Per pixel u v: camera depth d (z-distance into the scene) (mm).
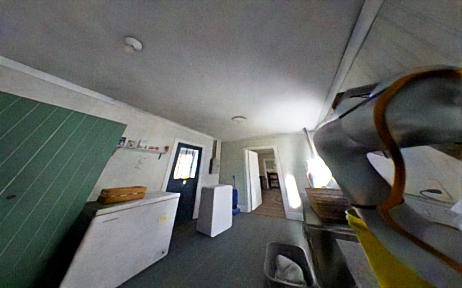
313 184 2389
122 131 1485
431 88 116
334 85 1490
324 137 206
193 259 1427
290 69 1272
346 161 197
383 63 816
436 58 552
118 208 1180
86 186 1137
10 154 867
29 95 1236
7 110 895
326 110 2067
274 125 2881
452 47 496
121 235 1157
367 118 148
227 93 1673
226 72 1311
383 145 147
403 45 670
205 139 3626
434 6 515
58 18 844
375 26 802
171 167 2415
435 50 548
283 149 3356
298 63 1200
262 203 3797
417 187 813
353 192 185
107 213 1126
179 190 2484
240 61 1178
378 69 867
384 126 128
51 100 1348
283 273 1062
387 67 796
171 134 2619
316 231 652
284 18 843
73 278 886
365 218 175
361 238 339
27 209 874
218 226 2017
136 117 2081
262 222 2428
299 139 3301
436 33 531
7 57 1138
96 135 1277
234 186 3364
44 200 938
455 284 114
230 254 1512
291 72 1311
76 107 1500
